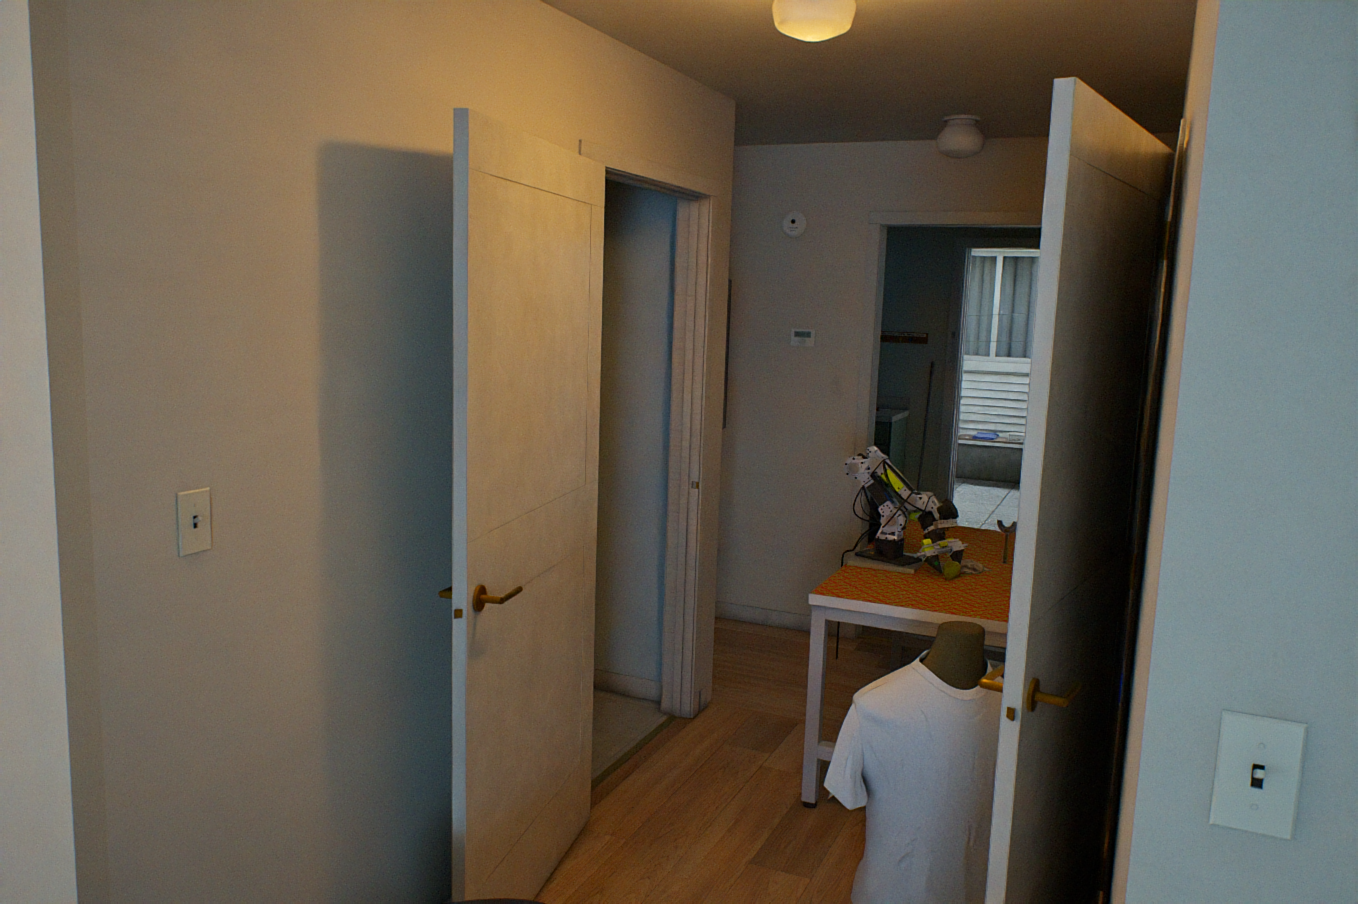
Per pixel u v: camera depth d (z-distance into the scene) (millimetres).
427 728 2598
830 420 5184
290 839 2195
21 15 1546
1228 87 933
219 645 1974
